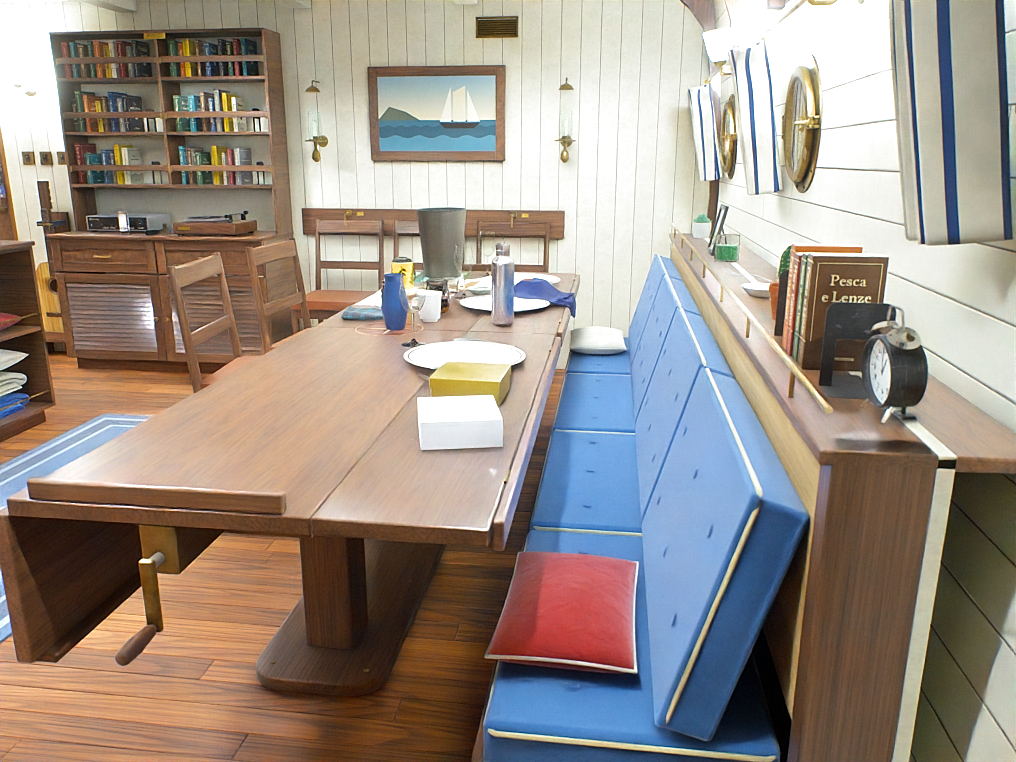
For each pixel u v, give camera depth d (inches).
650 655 52.64
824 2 67.15
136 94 190.93
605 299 189.13
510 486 52.01
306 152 189.61
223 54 179.95
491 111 180.78
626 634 52.63
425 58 180.46
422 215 136.04
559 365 194.82
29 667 80.91
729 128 139.54
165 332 186.75
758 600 43.12
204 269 118.86
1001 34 39.23
